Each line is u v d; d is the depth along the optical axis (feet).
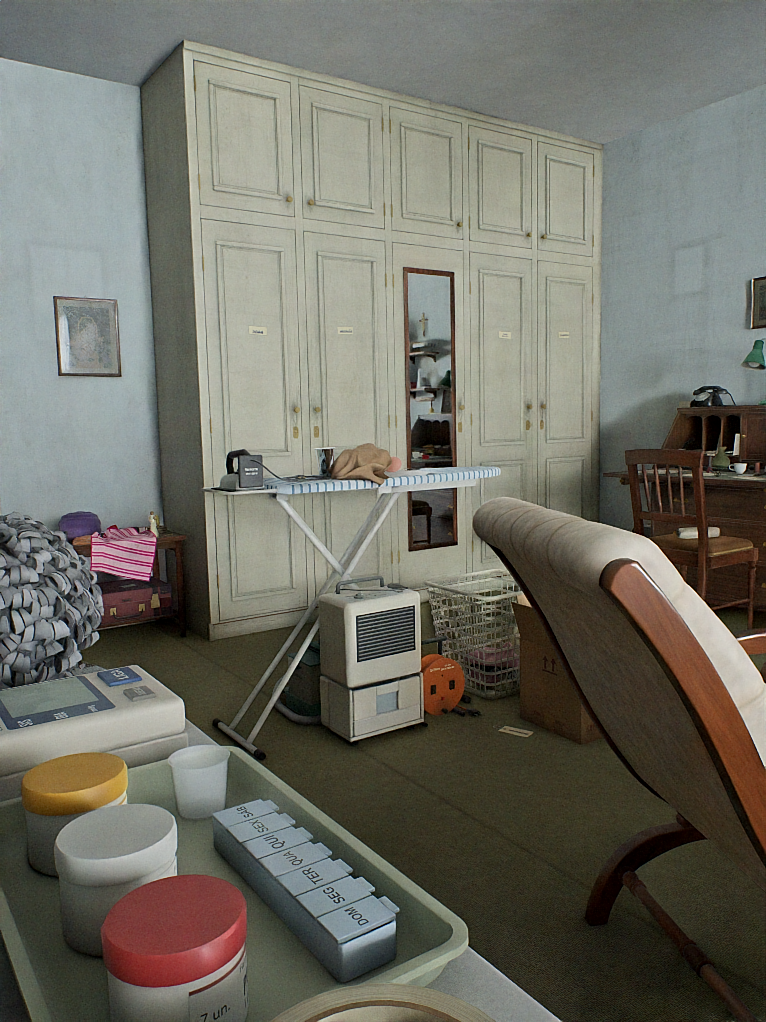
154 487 14.513
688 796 4.378
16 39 12.001
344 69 13.277
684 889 6.083
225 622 13.381
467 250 15.450
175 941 1.054
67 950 1.303
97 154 13.503
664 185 16.088
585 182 17.000
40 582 2.628
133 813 1.403
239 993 1.104
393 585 9.249
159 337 14.018
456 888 6.160
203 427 12.805
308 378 13.781
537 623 9.078
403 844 6.812
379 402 14.620
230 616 13.336
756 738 3.612
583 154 16.947
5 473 13.124
